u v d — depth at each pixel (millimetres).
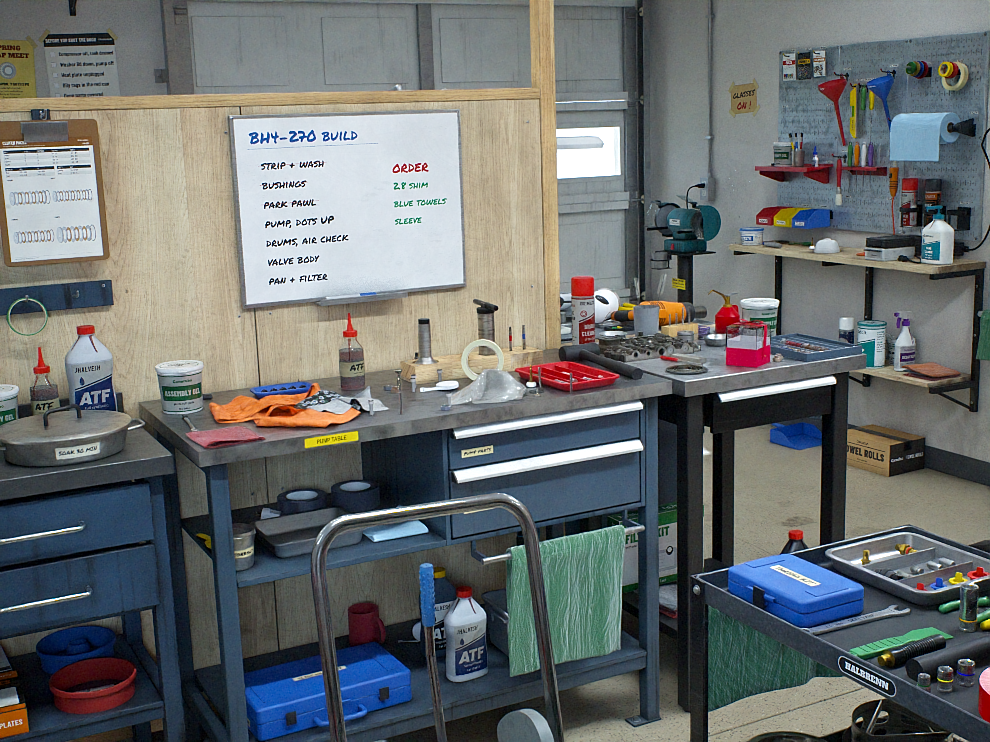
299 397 2941
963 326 5167
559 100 6582
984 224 5009
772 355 3343
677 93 6690
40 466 2543
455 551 3525
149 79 5657
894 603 1823
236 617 2663
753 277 6318
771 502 5031
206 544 2851
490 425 2857
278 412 2852
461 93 3302
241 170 3051
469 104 3320
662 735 3174
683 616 3240
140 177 2956
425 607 1780
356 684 2887
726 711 3290
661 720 3253
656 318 3607
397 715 2896
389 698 2931
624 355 3315
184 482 3127
